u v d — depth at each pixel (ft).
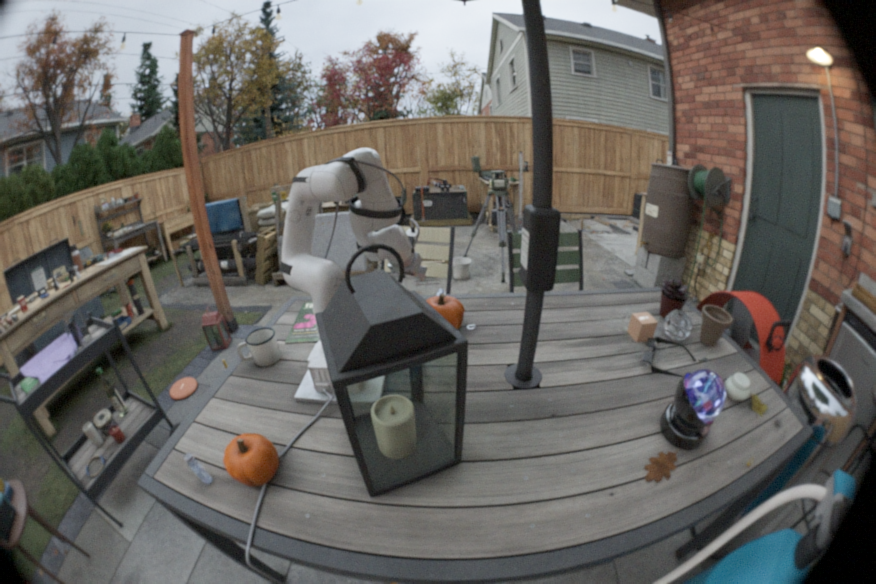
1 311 4.013
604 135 17.003
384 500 1.322
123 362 5.863
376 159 2.026
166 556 1.871
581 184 18.614
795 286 3.008
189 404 4.845
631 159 17.286
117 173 13.601
